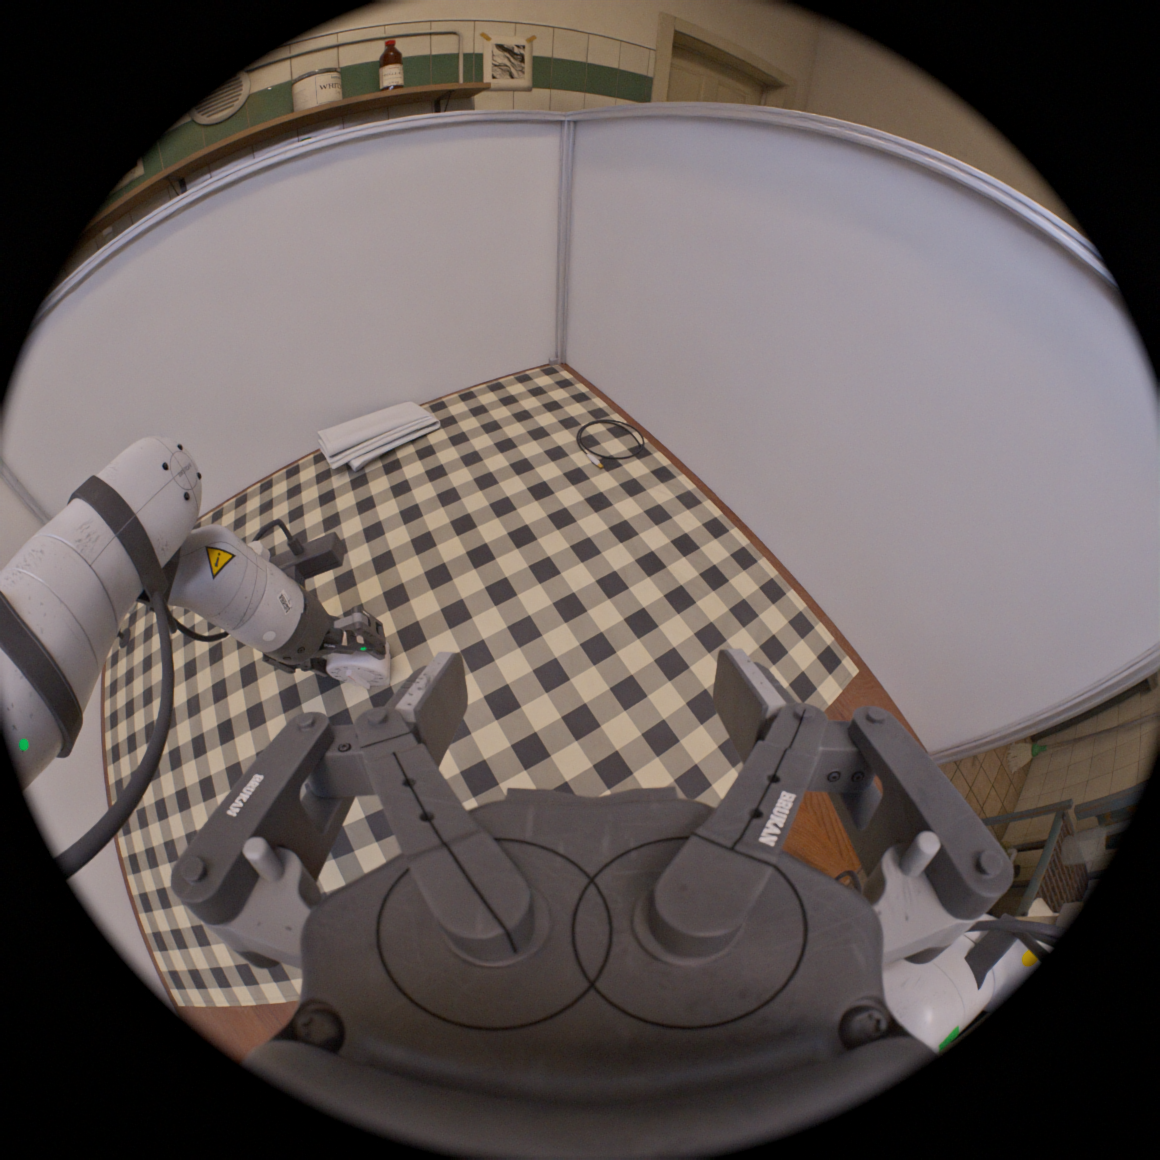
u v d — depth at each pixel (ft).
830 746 0.237
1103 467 0.406
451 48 1.390
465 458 2.307
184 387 1.370
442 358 2.448
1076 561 0.578
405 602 1.760
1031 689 0.814
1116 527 0.402
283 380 1.837
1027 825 2.397
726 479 2.107
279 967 0.721
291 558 1.084
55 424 0.709
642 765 1.427
